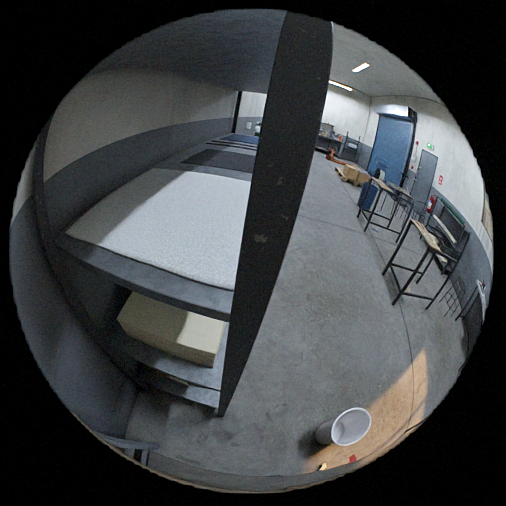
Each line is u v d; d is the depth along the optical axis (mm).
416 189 4012
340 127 8007
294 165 123
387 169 5683
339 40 1823
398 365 1200
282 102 100
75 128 262
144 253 333
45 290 289
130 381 795
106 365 592
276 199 139
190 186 576
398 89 3237
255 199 142
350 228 2907
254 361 1234
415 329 1515
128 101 422
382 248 2644
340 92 6826
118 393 646
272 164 125
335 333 1475
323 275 1997
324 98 92
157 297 293
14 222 111
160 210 452
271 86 94
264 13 71
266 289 189
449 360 1039
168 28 88
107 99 320
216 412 909
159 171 654
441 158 2588
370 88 5099
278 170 127
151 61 298
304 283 1874
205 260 347
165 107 650
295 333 1448
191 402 930
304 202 3312
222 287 310
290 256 2150
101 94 278
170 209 461
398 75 2055
